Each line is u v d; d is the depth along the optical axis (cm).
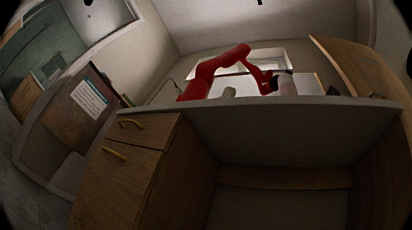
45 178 45.6
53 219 25.4
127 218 22.4
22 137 29.8
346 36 90.1
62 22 128.0
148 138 36.5
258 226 45.1
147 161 31.2
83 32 182.3
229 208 55.0
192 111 37.7
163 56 174.9
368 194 19.2
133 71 133.0
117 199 26.5
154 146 33.6
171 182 33.9
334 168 40.8
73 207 29.0
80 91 57.9
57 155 60.6
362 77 43.4
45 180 44.8
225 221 51.5
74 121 55.3
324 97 22.9
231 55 69.5
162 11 147.8
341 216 29.6
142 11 126.6
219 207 56.9
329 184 38.2
